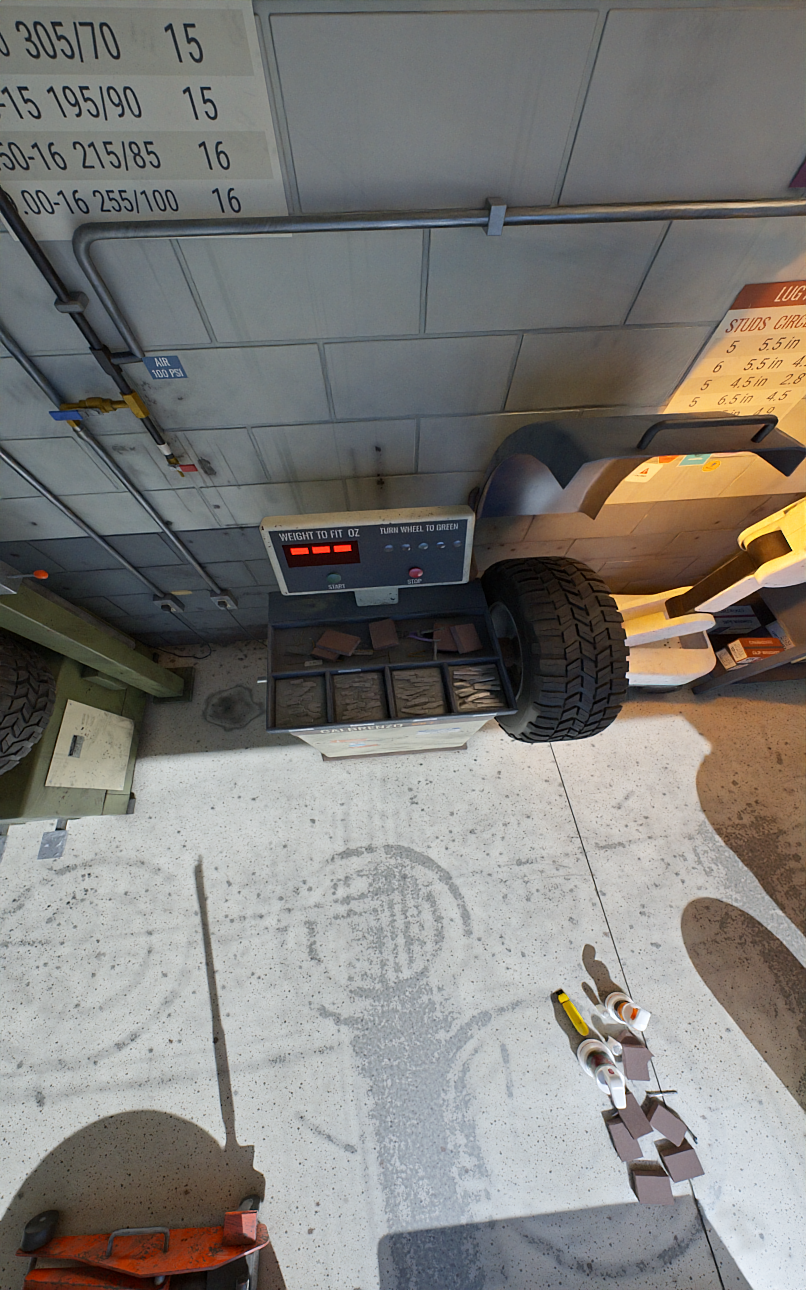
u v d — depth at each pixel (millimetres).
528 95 588
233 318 817
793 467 725
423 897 1711
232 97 566
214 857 1783
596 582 1096
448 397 1016
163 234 667
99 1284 1151
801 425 1192
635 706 2115
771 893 1717
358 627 1310
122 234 663
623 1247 1267
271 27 521
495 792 1912
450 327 866
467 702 1180
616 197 698
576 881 1739
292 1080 1446
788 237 770
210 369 905
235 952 1622
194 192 648
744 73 586
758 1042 1494
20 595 1212
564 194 689
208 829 1837
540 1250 1264
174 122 582
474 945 1633
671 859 1778
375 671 1235
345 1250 1265
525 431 878
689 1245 1269
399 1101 1421
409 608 1301
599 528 1583
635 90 592
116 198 647
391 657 1258
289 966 1601
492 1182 1331
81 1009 1539
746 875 1749
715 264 800
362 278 773
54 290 718
